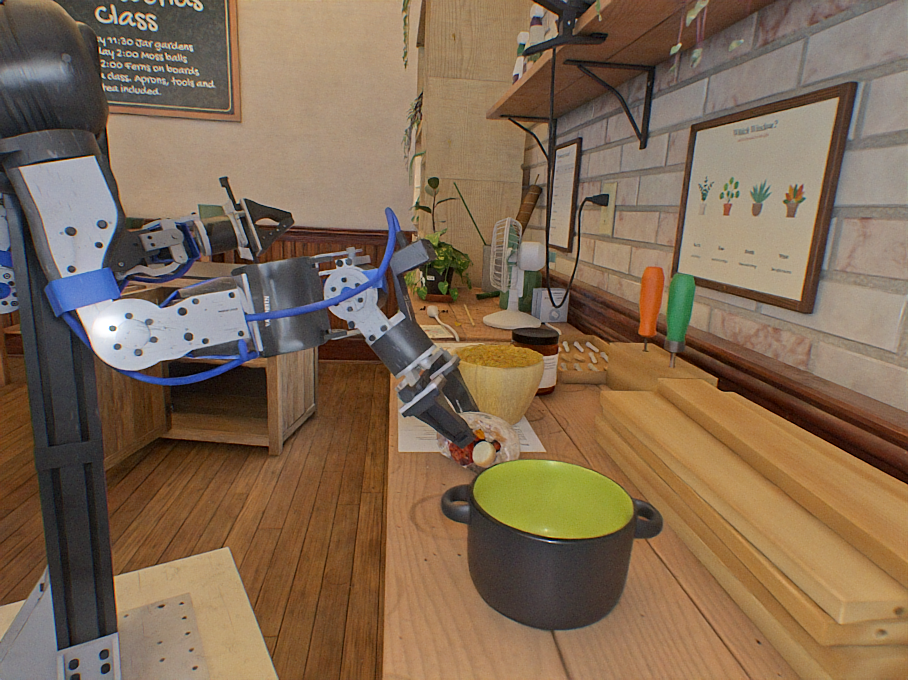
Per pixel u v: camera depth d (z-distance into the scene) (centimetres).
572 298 142.7
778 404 66.4
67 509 65.5
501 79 186.6
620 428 62.6
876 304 57.1
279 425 245.5
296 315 54.6
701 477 46.2
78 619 68.7
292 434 270.7
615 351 88.3
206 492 214.4
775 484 45.4
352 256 60.3
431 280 163.2
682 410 61.5
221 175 361.7
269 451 247.2
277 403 242.0
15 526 188.2
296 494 215.9
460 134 189.0
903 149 54.5
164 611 85.1
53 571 66.2
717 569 43.5
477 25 182.2
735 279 79.0
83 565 67.7
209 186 362.4
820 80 65.4
